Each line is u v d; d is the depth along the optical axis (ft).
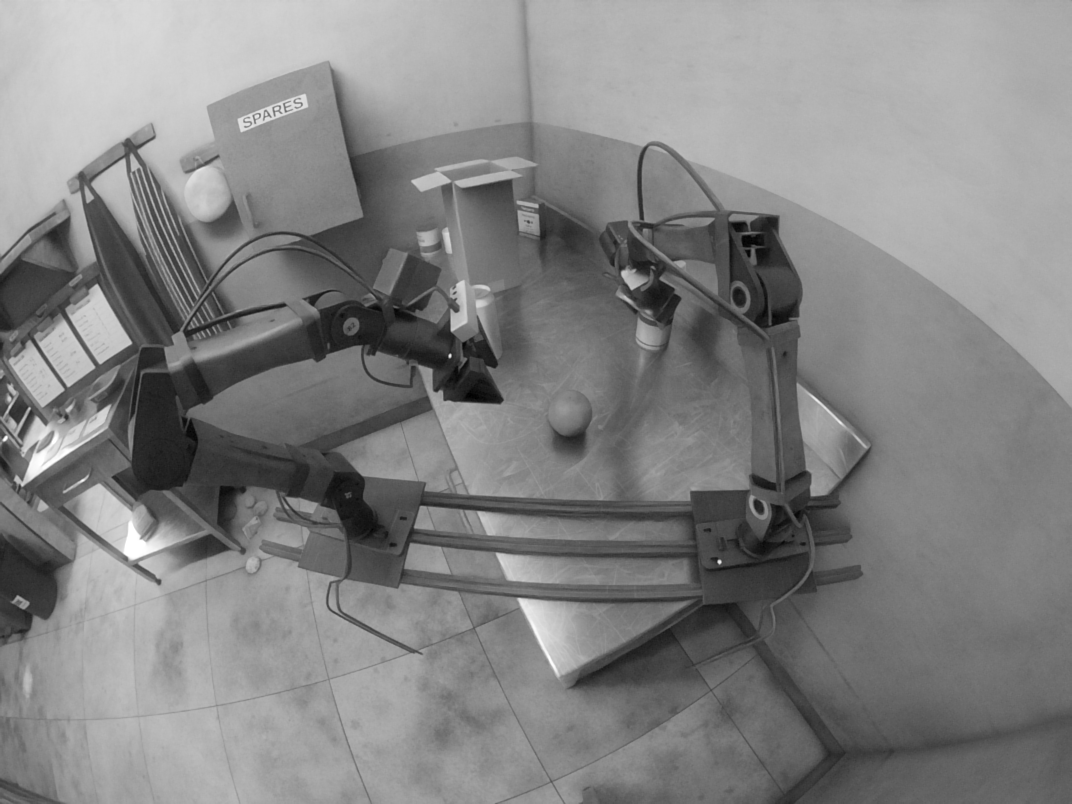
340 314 1.238
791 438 1.409
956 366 1.234
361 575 1.706
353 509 1.660
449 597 4.292
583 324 3.189
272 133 2.390
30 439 6.061
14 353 1.730
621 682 3.556
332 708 3.224
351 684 3.462
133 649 3.037
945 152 0.894
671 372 2.762
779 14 1.182
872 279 1.547
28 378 2.042
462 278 3.588
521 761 2.977
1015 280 0.820
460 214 2.927
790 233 1.915
